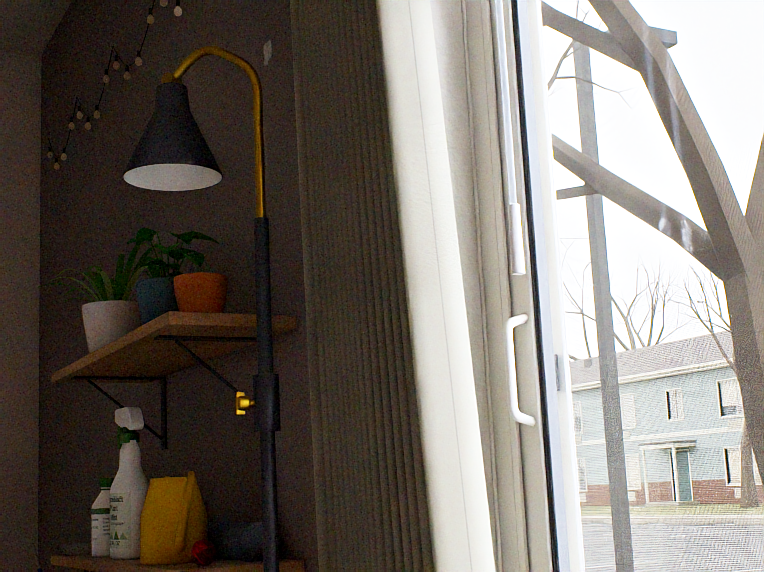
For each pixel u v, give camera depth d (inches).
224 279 64.21
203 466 77.00
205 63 80.33
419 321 46.79
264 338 54.08
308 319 54.98
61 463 116.31
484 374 52.15
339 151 52.47
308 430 61.84
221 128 76.68
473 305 52.56
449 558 45.05
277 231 67.02
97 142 108.29
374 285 49.36
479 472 46.11
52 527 118.91
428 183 48.14
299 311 63.63
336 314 52.63
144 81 94.40
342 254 52.13
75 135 117.05
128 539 70.88
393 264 48.67
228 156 75.20
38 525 125.41
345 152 51.97
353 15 51.54
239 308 72.13
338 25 53.04
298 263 64.04
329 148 53.46
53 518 118.65
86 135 112.56
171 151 56.81
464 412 46.46
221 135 76.62
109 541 75.86
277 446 65.62
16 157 131.97
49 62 131.13
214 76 78.46
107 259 102.88
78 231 113.87
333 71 53.12
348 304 51.23
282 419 65.13
